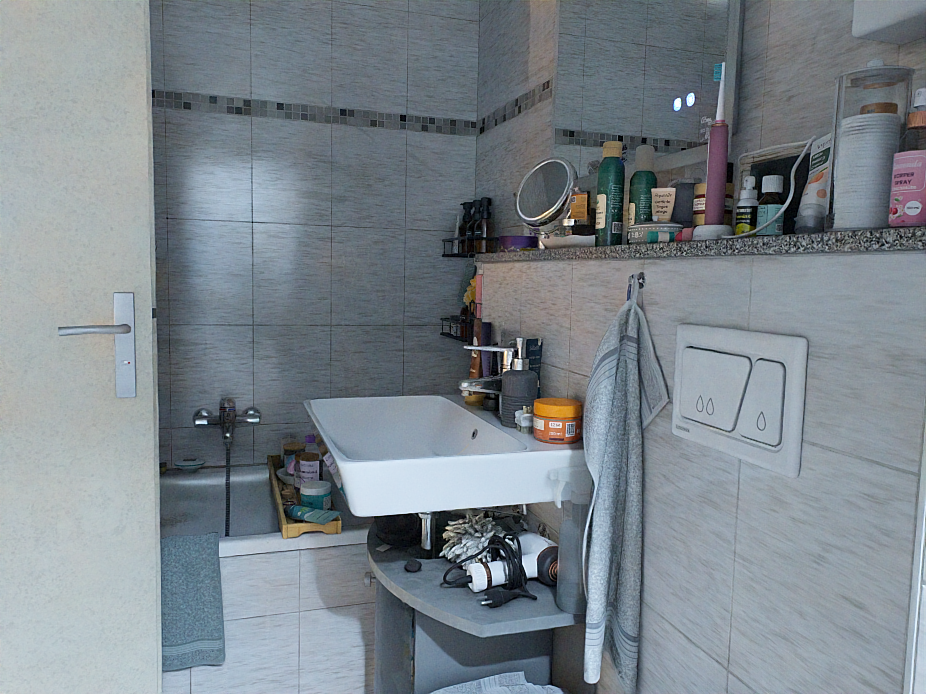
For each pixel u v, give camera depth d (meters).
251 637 1.795
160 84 2.241
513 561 1.313
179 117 2.267
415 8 2.460
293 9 2.339
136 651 1.636
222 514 2.323
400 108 2.478
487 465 1.231
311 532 1.826
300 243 2.419
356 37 2.409
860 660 0.772
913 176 0.712
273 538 1.785
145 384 1.590
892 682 0.736
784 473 0.856
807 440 0.838
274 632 1.812
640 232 1.169
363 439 1.672
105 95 1.498
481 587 1.330
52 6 1.438
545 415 1.312
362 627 1.883
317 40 2.372
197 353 2.353
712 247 0.965
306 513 1.815
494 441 1.438
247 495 2.349
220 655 1.750
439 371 2.618
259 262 2.384
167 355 2.325
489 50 2.443
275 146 2.364
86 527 1.558
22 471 1.487
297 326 2.444
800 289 0.845
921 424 0.701
